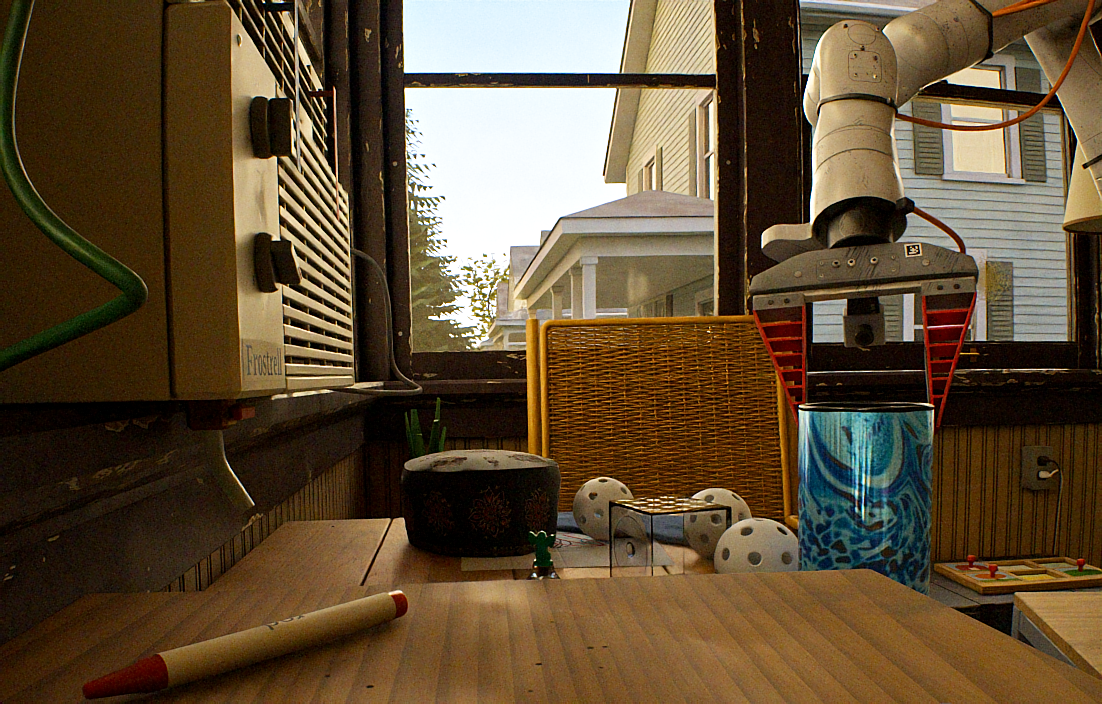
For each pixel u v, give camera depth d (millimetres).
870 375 2133
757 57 2120
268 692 254
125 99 415
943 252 635
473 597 357
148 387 426
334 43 1991
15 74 168
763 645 288
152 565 620
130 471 489
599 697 245
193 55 415
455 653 286
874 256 655
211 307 425
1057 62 829
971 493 2234
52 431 383
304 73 751
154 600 362
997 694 234
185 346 425
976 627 298
